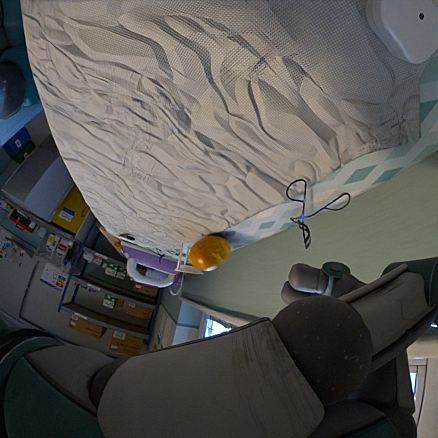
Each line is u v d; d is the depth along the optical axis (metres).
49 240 1.237
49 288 1.327
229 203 0.186
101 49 0.053
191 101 0.088
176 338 0.837
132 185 0.189
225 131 0.106
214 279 0.664
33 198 0.850
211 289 0.650
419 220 0.117
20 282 1.089
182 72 0.071
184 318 0.920
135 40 0.052
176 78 0.075
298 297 0.070
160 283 0.574
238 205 0.186
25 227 1.175
